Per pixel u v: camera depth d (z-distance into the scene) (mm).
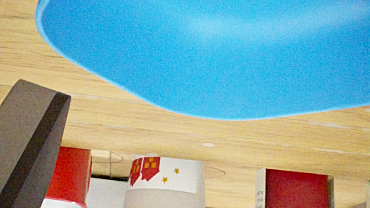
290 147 381
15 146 56
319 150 382
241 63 195
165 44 187
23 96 62
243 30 193
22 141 57
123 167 713
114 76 165
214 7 189
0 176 52
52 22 140
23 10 218
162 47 186
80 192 448
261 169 490
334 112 304
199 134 367
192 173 449
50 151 66
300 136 353
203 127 351
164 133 372
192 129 357
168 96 186
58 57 261
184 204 434
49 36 140
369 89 166
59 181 433
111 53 165
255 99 189
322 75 177
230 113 191
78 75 281
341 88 172
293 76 183
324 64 178
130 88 171
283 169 446
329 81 175
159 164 444
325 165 422
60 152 440
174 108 187
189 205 436
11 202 51
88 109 334
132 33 174
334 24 177
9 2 213
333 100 172
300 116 315
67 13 148
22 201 56
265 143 377
